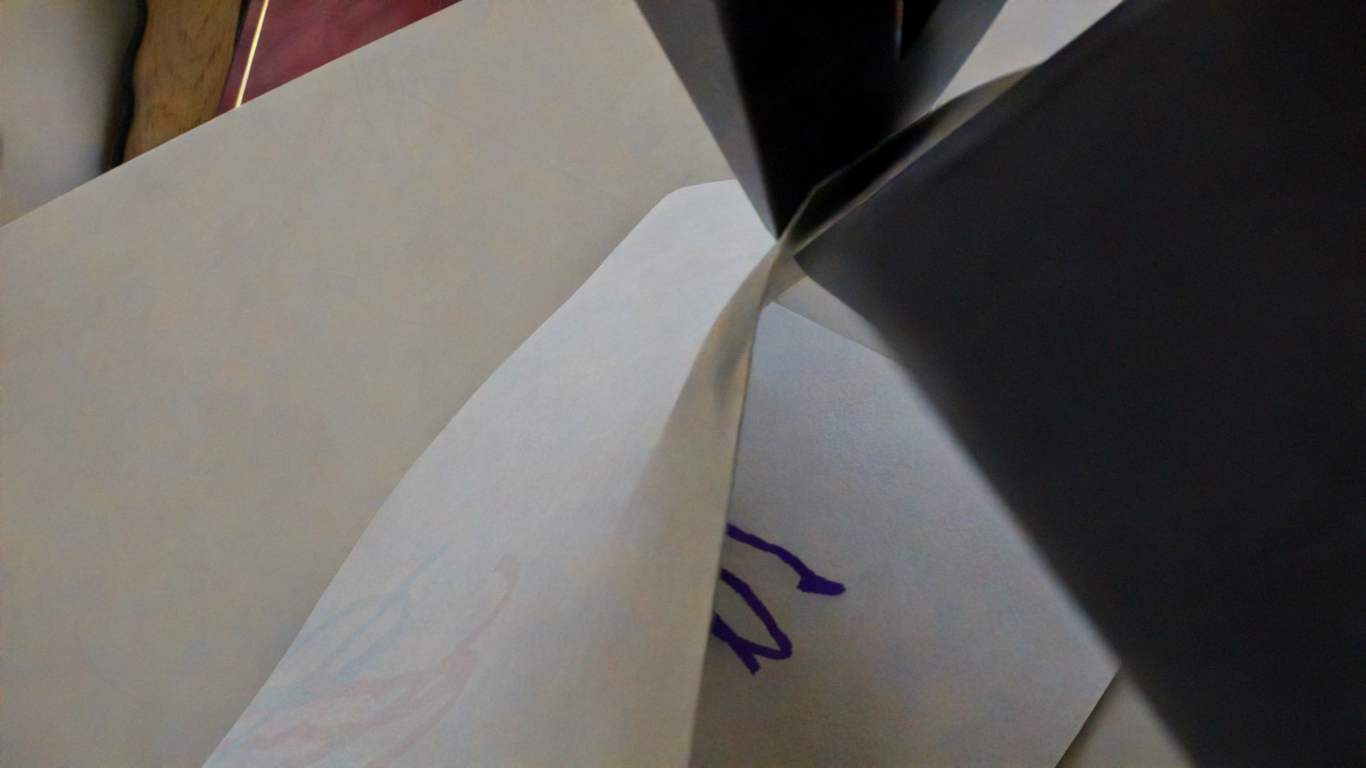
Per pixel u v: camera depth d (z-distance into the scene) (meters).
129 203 0.303
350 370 0.241
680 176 0.241
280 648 0.209
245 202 0.286
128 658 0.219
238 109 0.310
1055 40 0.229
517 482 0.146
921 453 0.188
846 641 0.173
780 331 0.206
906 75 0.077
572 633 0.089
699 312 0.159
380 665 0.136
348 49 0.579
